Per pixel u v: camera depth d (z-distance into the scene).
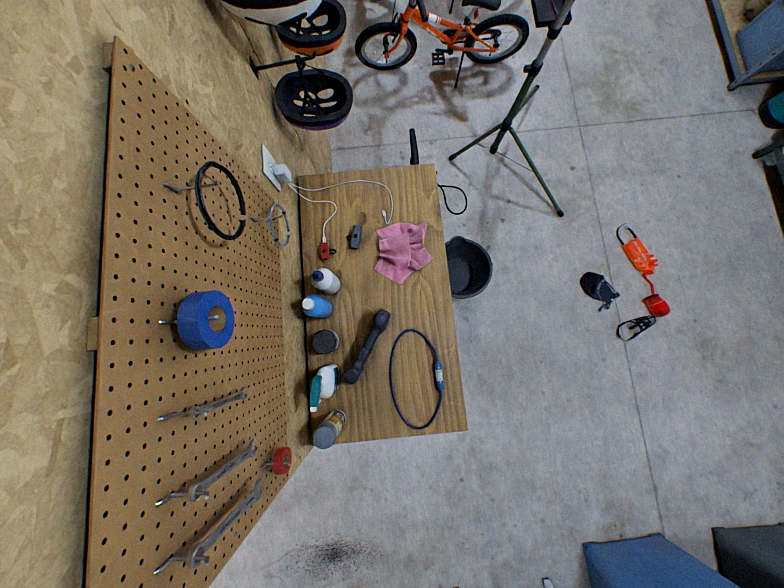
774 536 1.702
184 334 0.443
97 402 0.344
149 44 0.508
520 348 1.996
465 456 1.901
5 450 0.278
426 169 1.272
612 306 2.032
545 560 1.810
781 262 2.065
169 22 0.565
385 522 1.849
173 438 0.447
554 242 2.102
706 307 2.024
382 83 2.302
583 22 2.364
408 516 1.853
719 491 1.856
